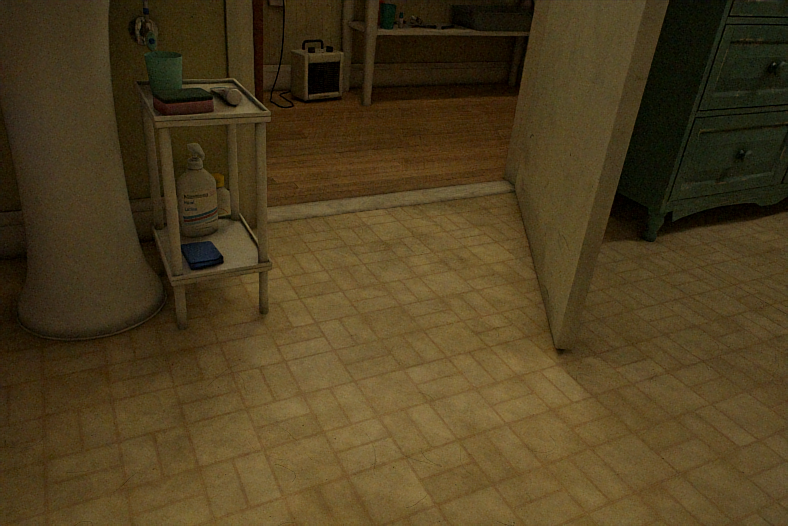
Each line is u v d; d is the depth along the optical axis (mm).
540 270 1519
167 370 1144
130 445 981
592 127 1191
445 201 1961
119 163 1166
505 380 1201
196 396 1090
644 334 1386
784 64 1641
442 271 1561
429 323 1351
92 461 948
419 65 3275
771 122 1787
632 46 1006
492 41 3418
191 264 1242
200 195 1314
